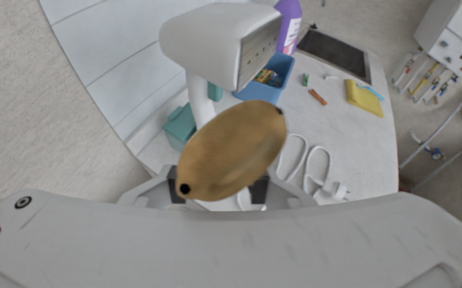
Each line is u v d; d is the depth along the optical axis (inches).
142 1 8.59
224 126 2.06
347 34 34.52
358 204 2.28
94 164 11.39
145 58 11.30
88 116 9.50
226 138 1.99
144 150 15.00
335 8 31.86
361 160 15.51
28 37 4.51
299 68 24.26
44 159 7.48
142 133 14.20
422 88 30.42
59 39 5.72
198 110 10.56
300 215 2.14
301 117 18.37
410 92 31.70
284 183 3.41
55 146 7.97
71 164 9.45
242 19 4.63
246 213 2.22
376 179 14.27
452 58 16.40
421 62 27.18
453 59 16.35
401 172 49.83
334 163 15.21
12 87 4.71
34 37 4.75
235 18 4.65
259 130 2.09
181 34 5.48
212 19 4.88
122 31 8.64
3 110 4.61
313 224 1.97
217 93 9.09
